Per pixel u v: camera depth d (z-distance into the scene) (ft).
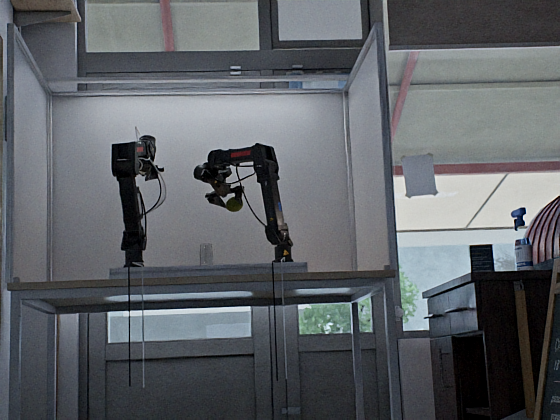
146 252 13.206
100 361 13.617
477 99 21.626
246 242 13.358
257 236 13.388
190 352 13.725
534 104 21.974
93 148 13.404
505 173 24.174
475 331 10.783
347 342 13.902
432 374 12.802
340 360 13.892
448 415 11.968
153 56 14.480
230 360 13.786
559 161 24.140
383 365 13.876
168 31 18.355
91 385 13.550
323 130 13.758
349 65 14.666
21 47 11.493
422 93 21.259
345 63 14.668
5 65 13.131
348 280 10.724
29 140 11.949
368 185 12.331
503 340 10.431
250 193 13.491
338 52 14.692
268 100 13.765
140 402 13.596
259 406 13.652
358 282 10.730
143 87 14.393
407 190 14.455
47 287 10.377
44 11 13.804
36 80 12.614
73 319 13.531
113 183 13.339
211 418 13.622
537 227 12.214
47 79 12.995
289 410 13.626
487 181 25.623
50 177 13.209
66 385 13.362
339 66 14.652
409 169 14.516
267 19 14.711
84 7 14.546
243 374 13.763
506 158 24.208
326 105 13.831
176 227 13.307
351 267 13.430
